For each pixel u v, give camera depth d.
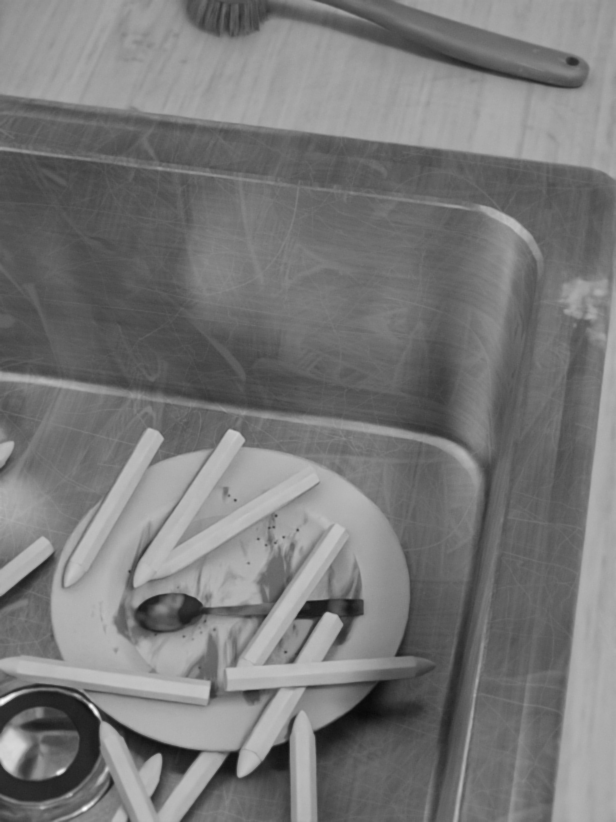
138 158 0.943
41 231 0.995
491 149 0.946
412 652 0.954
